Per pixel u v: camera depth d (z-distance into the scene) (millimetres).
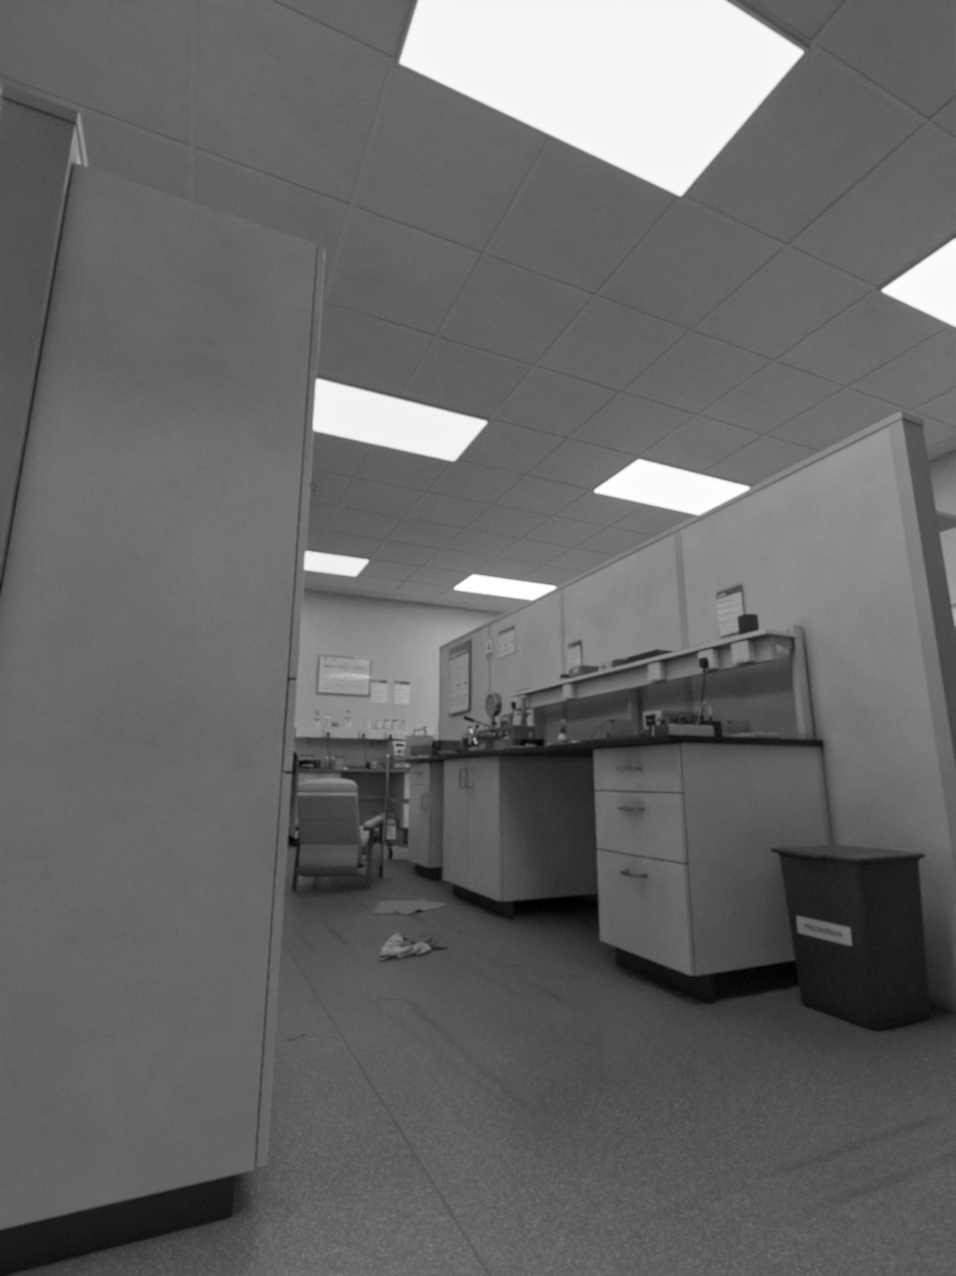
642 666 3190
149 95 2203
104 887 1060
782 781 2351
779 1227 1024
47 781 1056
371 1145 1251
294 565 1298
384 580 7591
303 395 1379
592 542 6359
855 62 2098
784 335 3388
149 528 1198
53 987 1007
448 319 3268
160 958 1073
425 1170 1171
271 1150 1233
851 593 2418
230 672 1208
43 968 1007
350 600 8176
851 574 2425
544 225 2717
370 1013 1953
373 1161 1198
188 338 1299
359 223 2709
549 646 4445
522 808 3406
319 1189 1117
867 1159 1207
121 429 1212
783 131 2321
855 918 1884
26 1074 974
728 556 3003
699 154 2392
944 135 2331
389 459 4712
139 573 1176
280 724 1227
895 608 2260
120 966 1048
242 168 2462
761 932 2175
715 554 3080
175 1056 1056
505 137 2345
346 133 2331
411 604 8515
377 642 8216
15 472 1107
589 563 6979
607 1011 1974
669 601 3351
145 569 1181
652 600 3478
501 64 2092
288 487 1325
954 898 2007
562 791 3527
